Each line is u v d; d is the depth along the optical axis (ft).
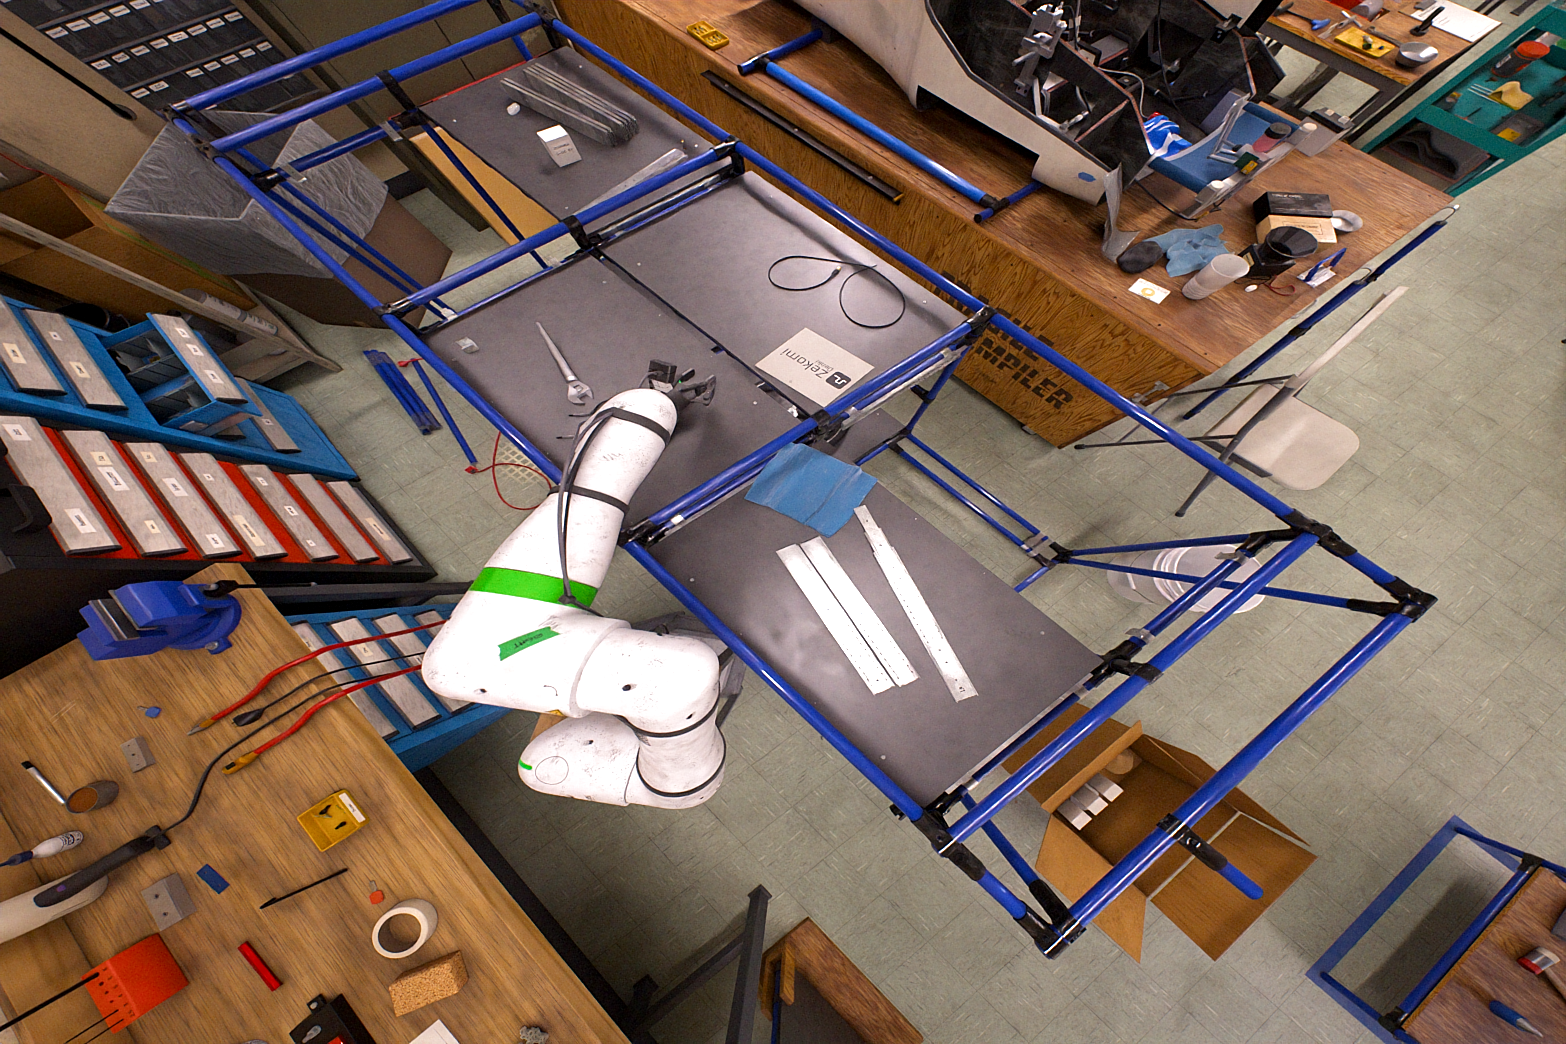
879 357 3.368
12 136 5.009
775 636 2.819
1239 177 3.612
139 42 4.718
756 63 4.537
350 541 4.867
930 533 3.001
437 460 6.239
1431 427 6.399
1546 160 7.785
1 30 4.409
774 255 3.623
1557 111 5.866
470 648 1.344
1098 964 4.711
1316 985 4.666
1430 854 4.983
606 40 5.629
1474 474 6.206
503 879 4.762
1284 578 5.812
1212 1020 4.587
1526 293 7.028
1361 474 6.204
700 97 5.269
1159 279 3.915
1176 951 4.742
